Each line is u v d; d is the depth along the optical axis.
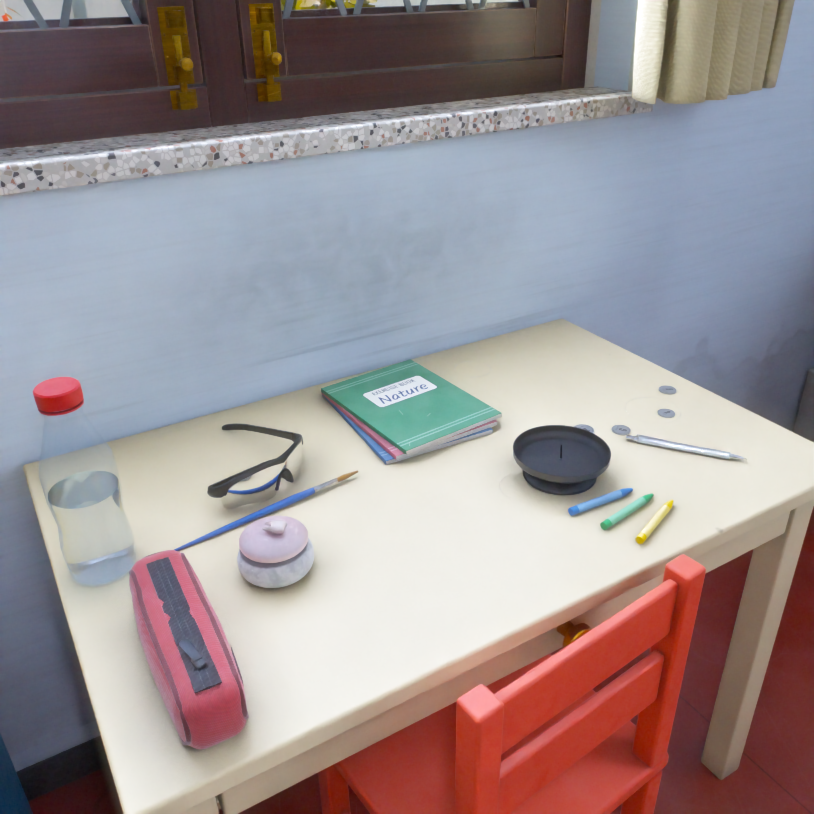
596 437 0.912
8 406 0.915
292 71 1.020
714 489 0.872
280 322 1.055
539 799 0.819
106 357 0.951
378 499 0.865
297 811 1.142
